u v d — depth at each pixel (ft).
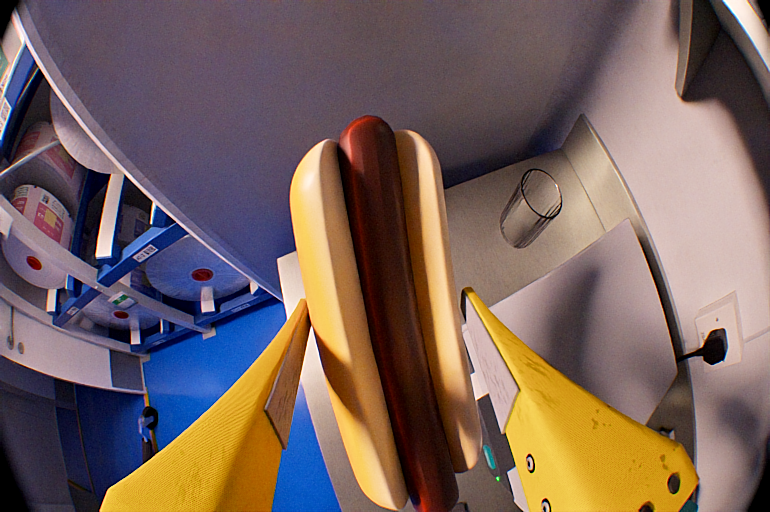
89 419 2.985
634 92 0.825
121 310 2.571
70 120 0.999
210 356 3.782
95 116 0.419
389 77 0.913
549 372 0.199
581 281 0.682
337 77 0.835
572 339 0.629
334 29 0.684
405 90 0.990
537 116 1.422
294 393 0.257
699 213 0.600
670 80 0.574
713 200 0.497
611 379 0.572
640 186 0.975
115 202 1.733
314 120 0.948
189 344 3.845
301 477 3.159
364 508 0.905
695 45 0.263
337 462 0.983
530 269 1.235
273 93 0.779
